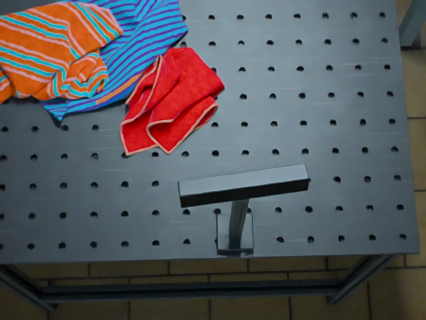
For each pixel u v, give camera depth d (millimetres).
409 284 2147
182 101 1417
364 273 1650
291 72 1470
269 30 1492
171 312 2112
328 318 2117
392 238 1389
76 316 2104
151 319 2106
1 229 1378
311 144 1432
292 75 1468
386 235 1390
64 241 1375
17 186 1399
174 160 1419
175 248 1376
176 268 2144
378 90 1464
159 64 1418
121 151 1421
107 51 1462
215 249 1377
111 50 1459
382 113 1452
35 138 1424
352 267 1751
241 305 2122
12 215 1385
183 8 1500
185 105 1414
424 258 2167
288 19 1499
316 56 1479
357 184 1414
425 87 2303
